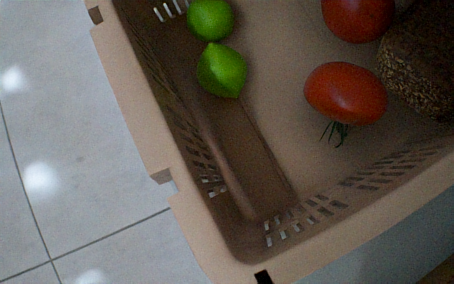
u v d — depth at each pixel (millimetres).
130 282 512
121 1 328
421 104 358
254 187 390
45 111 580
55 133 570
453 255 380
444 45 341
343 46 429
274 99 413
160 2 392
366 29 384
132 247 525
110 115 576
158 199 543
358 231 235
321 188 384
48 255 523
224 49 379
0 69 602
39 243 526
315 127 405
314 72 363
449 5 365
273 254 240
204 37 403
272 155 397
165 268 517
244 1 443
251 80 419
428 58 336
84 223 534
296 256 232
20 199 544
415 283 378
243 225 343
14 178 552
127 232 531
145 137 254
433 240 394
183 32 436
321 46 429
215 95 415
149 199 543
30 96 587
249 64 424
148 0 387
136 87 263
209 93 416
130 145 564
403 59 343
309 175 392
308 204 373
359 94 331
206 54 380
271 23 437
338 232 236
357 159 395
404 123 404
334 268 391
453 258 371
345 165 394
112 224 534
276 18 439
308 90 360
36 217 537
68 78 594
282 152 398
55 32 617
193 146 312
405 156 324
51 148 564
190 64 425
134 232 531
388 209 238
